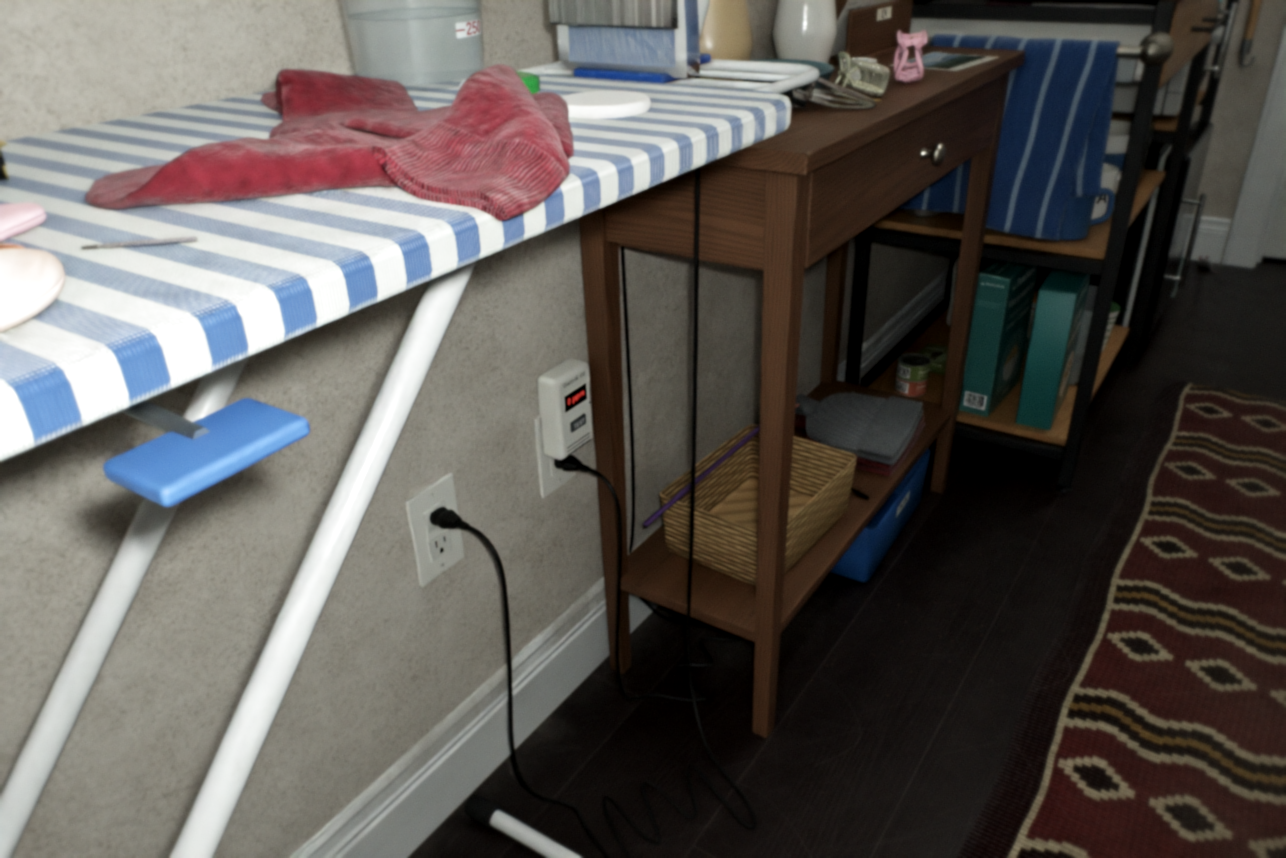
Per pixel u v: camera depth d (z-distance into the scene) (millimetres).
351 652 1031
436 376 1037
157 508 608
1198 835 1168
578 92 679
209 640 872
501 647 1266
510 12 995
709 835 1198
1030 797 1220
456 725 1212
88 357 292
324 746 1032
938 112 1274
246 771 521
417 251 390
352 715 1057
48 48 643
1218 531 1720
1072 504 1822
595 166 484
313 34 809
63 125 663
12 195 467
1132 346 2316
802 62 1300
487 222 420
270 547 905
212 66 742
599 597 1435
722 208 1025
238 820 955
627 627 1426
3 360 288
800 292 1036
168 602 827
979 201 1593
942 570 1655
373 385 964
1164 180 2133
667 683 1435
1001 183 1614
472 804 1220
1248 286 2790
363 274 369
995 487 1882
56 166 521
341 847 1077
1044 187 1588
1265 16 2665
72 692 589
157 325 310
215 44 740
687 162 546
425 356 558
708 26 1023
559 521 1309
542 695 1356
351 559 998
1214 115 2828
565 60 815
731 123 580
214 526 847
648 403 1432
